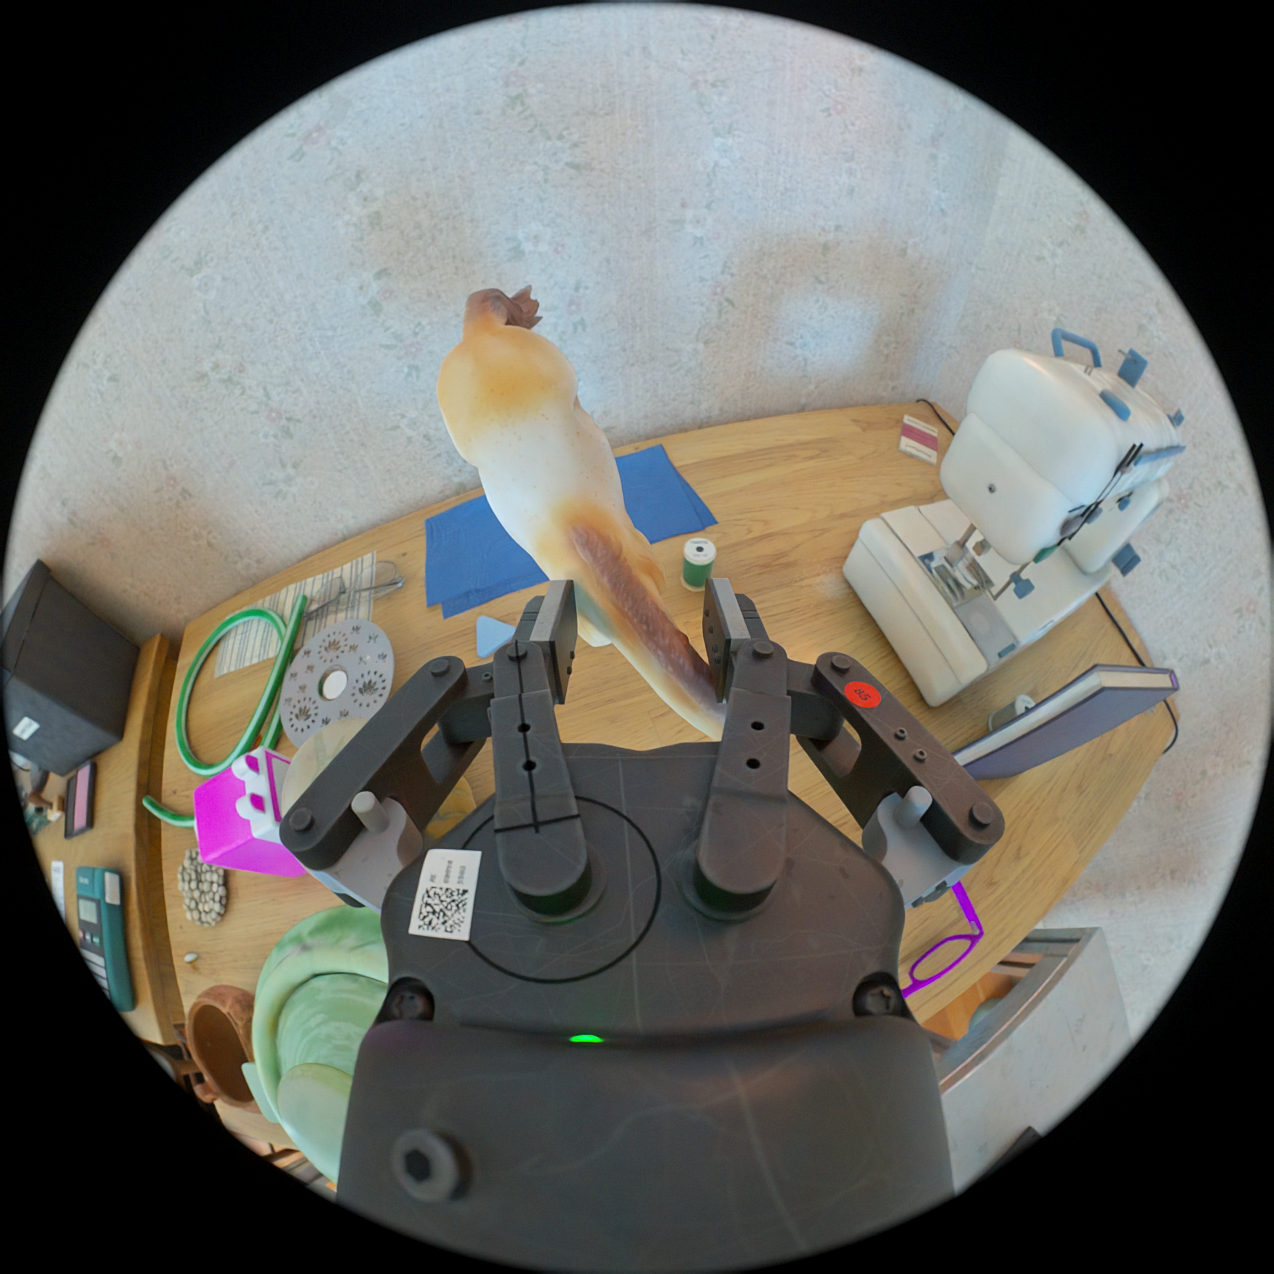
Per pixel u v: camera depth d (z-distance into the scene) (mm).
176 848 281
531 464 132
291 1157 377
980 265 397
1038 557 204
